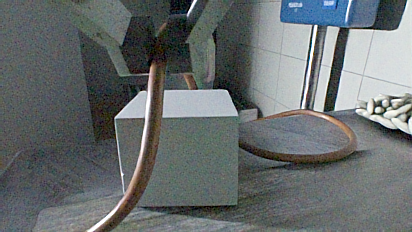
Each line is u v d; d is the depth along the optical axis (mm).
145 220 132
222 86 1233
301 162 181
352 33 552
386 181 164
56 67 1049
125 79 2399
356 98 560
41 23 970
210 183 135
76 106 1157
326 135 230
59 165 183
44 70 1014
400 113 234
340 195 151
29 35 946
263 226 129
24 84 967
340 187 158
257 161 190
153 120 91
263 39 889
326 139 223
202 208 141
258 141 219
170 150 129
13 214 139
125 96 1160
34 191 157
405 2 449
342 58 584
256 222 131
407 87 459
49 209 139
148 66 101
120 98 2330
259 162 189
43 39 987
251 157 195
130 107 141
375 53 508
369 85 527
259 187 158
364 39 527
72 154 197
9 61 913
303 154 182
